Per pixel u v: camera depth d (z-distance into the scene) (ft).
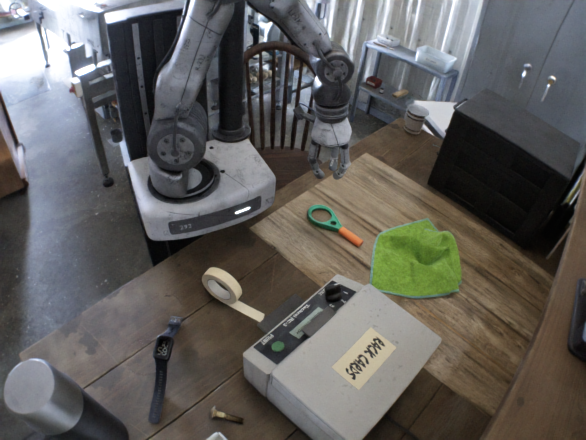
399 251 2.709
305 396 1.489
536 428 0.992
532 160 2.430
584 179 2.149
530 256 2.775
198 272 2.467
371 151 3.613
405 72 7.875
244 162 2.518
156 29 1.952
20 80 9.992
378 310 1.823
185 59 1.717
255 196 2.382
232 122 2.622
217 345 2.108
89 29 4.434
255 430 1.764
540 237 2.950
